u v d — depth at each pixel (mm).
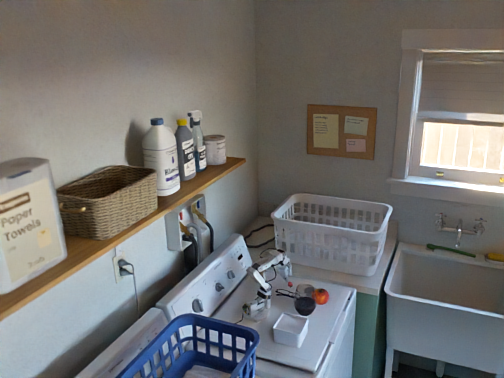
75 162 1541
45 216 1214
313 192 2883
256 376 1698
